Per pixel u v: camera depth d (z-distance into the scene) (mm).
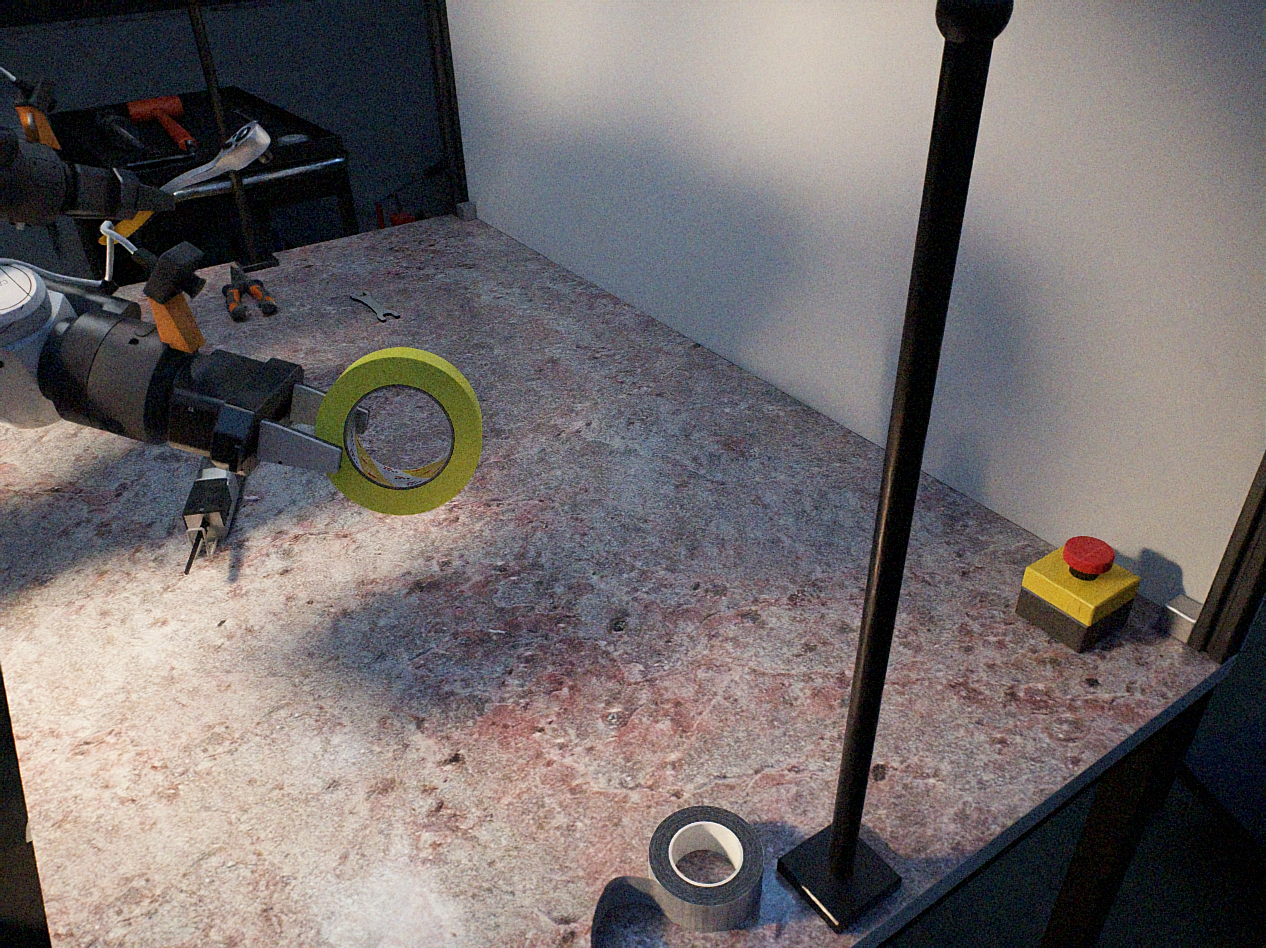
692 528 999
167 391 703
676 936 628
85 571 966
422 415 1213
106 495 1080
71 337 685
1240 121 694
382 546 987
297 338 1415
